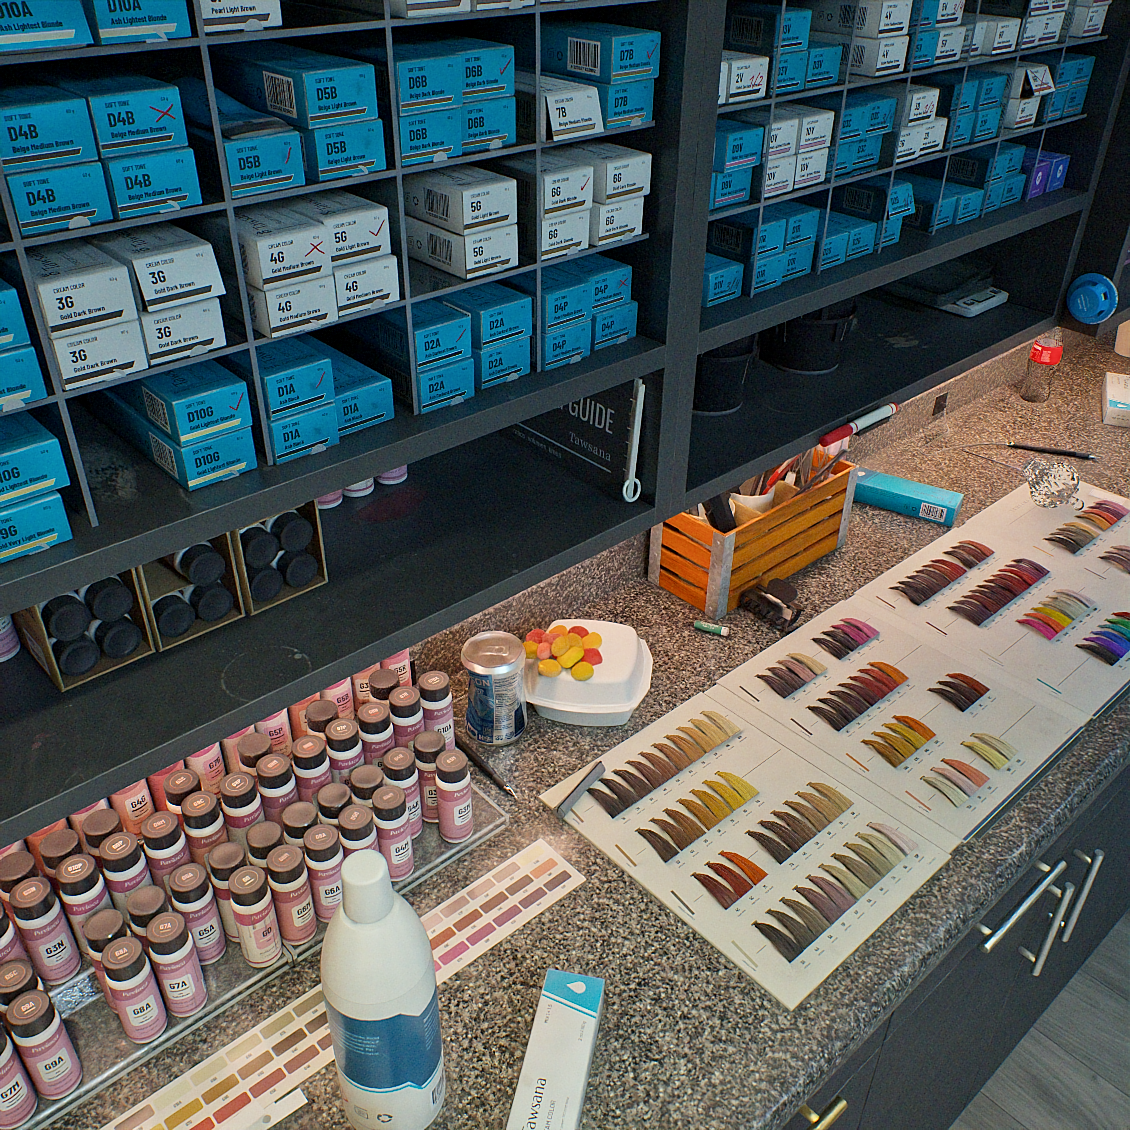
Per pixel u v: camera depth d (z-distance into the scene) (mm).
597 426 1039
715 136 942
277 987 933
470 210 780
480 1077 867
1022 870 1076
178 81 693
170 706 789
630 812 1104
